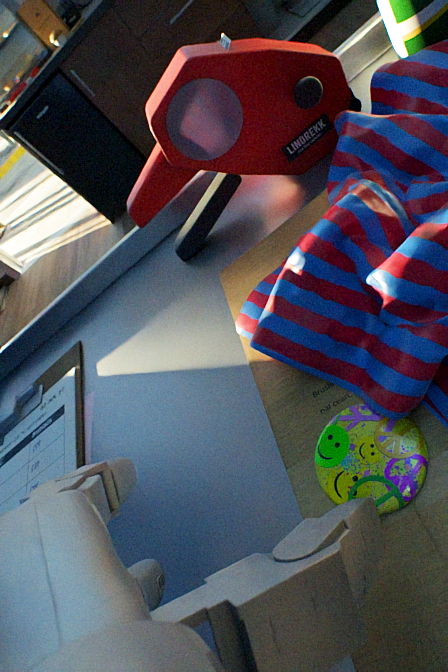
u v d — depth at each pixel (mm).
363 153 275
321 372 241
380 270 202
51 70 2316
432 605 171
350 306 234
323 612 113
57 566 101
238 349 321
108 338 451
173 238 472
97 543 110
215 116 332
